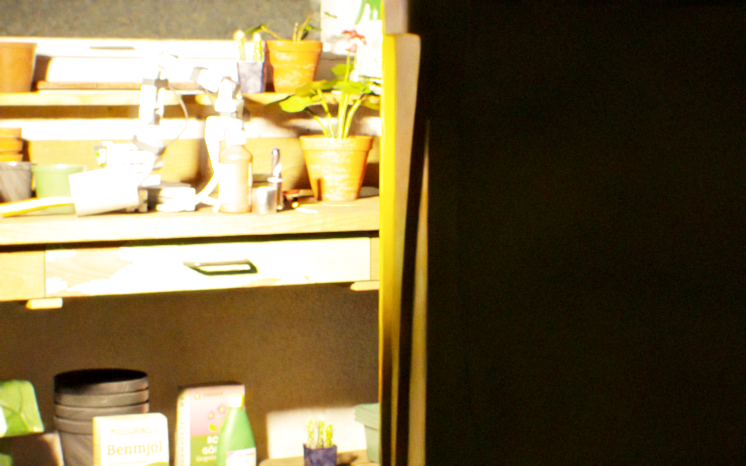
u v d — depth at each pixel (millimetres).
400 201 2478
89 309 3775
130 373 3669
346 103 3624
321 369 4044
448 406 2247
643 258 2256
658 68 2229
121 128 3773
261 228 3233
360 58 3934
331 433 3780
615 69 2227
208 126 3335
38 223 3040
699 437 2286
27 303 3103
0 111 3649
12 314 3698
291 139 3934
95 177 3147
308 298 4013
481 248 2246
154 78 3354
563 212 2245
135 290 3170
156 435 3374
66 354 3760
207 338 3907
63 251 3102
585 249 2252
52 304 3104
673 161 2244
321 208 3414
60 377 3618
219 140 3355
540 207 2243
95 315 3783
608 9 2218
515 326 2260
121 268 3155
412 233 2396
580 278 2256
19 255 3069
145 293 3831
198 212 3297
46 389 3747
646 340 2269
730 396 2282
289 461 3936
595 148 2238
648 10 2220
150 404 3858
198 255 3220
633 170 2243
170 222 3150
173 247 3197
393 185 2667
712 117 2239
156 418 3382
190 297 3880
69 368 3766
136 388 3538
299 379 4020
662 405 2279
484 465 2279
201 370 3907
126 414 3524
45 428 3753
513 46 2219
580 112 2232
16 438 3726
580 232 2249
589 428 2279
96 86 3725
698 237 2256
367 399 4106
